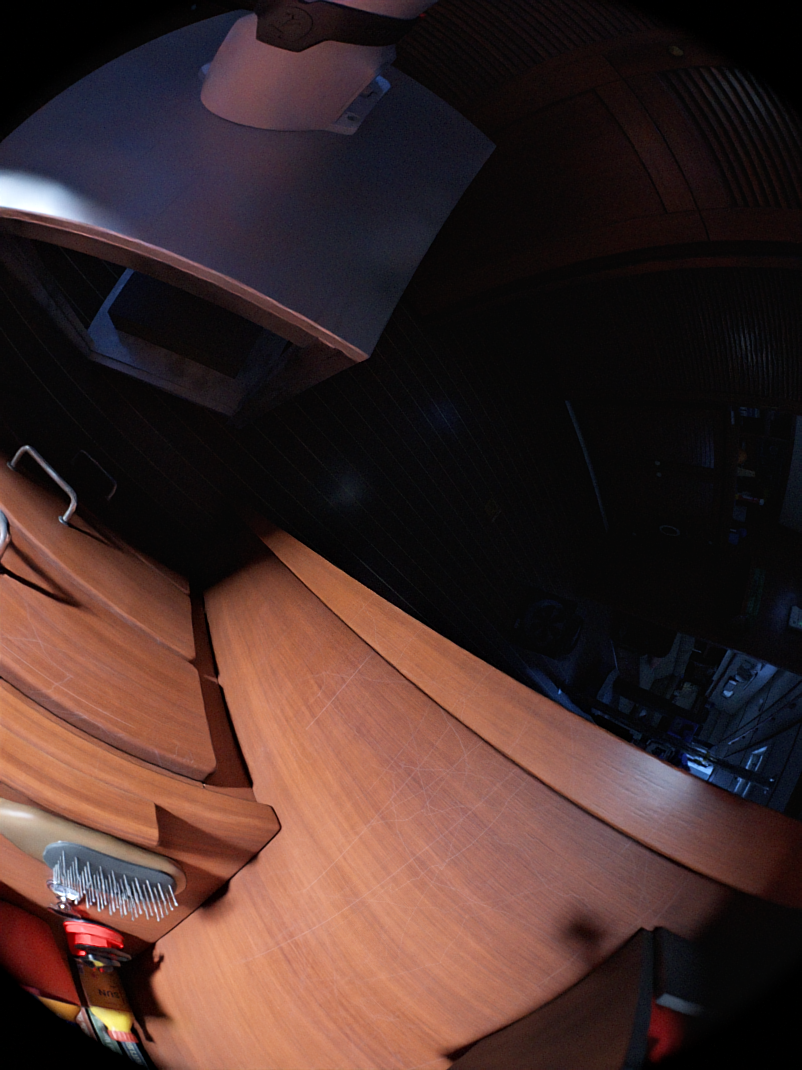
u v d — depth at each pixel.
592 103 0.168
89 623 0.186
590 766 0.090
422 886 0.108
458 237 0.657
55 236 0.084
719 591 1.460
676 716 2.052
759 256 0.221
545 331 1.285
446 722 0.169
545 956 0.056
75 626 0.167
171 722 0.181
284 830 0.166
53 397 0.477
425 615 1.321
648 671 3.084
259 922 0.114
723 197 0.181
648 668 3.017
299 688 0.253
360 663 0.234
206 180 0.119
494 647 1.663
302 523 0.958
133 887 0.080
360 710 0.206
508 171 0.418
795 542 1.187
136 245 0.118
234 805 0.157
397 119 0.166
